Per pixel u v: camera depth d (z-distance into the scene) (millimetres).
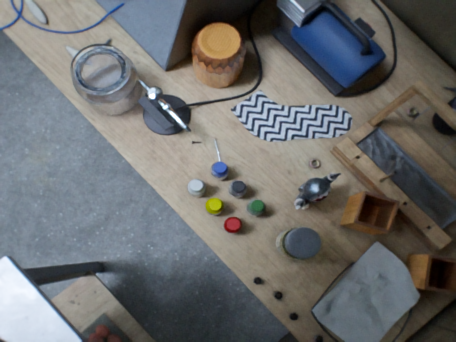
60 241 1853
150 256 1853
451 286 1004
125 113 1114
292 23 1070
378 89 1138
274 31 1130
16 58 1956
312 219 1089
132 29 1132
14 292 1001
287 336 1785
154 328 1814
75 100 1116
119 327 1581
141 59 1134
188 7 924
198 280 1845
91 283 1600
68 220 1866
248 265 1070
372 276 1063
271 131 1114
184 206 1086
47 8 1147
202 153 1105
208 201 1036
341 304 1054
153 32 1132
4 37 1968
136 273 1843
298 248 943
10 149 1901
